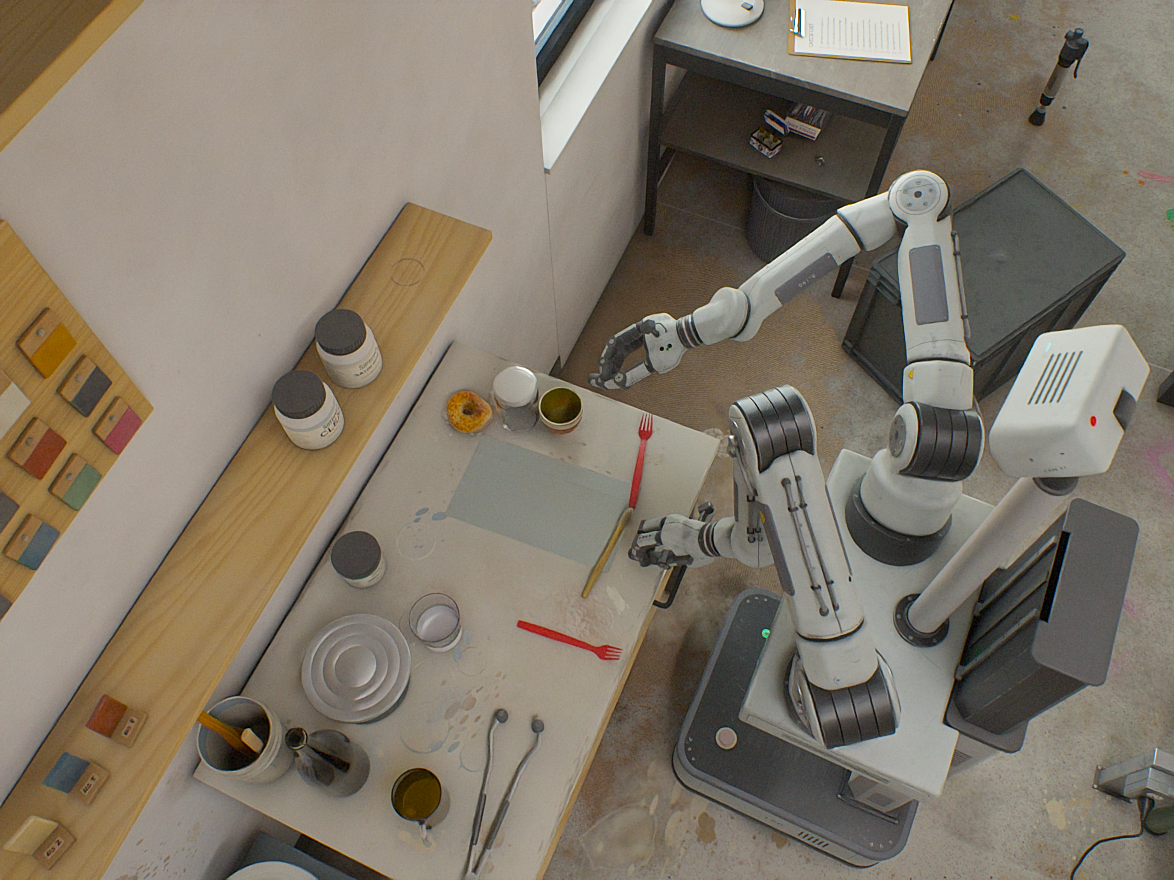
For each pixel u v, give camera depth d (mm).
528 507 1927
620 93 2631
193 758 1704
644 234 3332
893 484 1611
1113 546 1345
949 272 1613
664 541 1712
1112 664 2626
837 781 2249
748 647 2397
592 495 1937
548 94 2398
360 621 1726
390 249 1652
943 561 1682
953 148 3493
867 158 2894
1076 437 961
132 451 1250
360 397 1518
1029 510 1181
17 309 972
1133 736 2537
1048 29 3780
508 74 1914
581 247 2804
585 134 2480
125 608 1357
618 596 1839
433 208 1813
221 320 1328
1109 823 2438
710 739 2297
